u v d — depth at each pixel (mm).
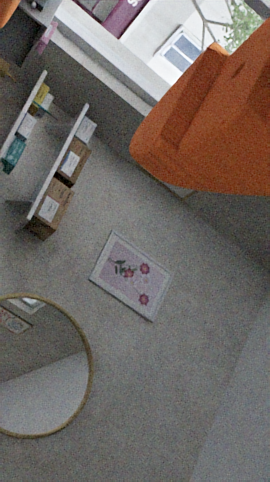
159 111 60
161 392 3610
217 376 3767
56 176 3237
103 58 3086
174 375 3649
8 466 3236
